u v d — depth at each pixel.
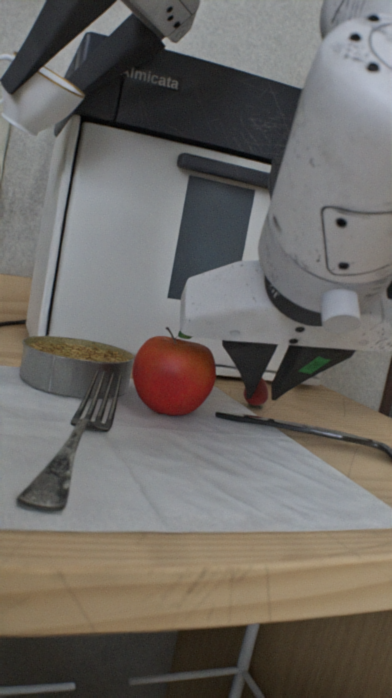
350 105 0.204
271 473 0.350
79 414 0.386
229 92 0.541
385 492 0.351
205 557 0.237
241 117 0.549
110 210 0.538
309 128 0.229
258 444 0.404
